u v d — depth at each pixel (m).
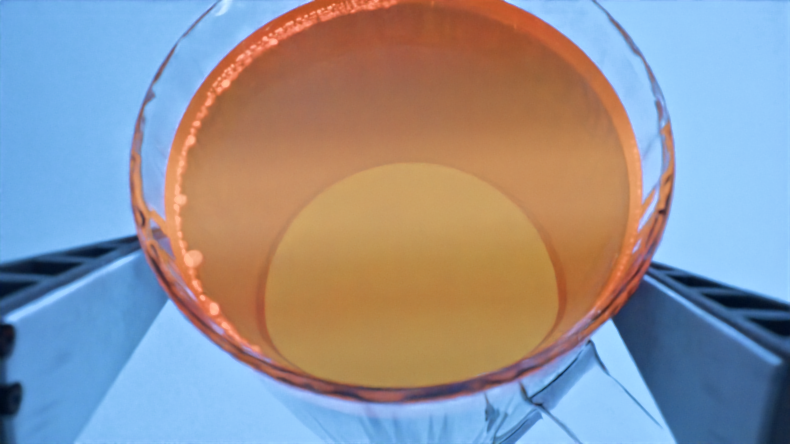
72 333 0.078
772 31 0.325
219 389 0.303
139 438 0.301
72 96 0.332
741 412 0.069
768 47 0.323
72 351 0.078
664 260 0.307
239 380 0.304
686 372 0.083
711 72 0.322
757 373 0.066
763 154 0.314
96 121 0.329
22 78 0.335
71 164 0.326
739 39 0.325
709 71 0.322
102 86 0.332
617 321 0.109
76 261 0.088
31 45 0.338
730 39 0.325
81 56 0.336
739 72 0.322
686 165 0.314
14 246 0.319
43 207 0.322
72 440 0.079
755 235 0.307
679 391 0.084
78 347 0.079
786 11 0.326
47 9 0.341
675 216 0.310
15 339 0.065
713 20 0.327
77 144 0.327
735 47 0.324
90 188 0.323
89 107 0.331
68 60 0.336
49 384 0.073
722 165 0.314
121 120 0.329
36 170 0.326
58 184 0.324
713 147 0.315
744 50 0.323
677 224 0.309
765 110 0.318
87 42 0.337
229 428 0.300
